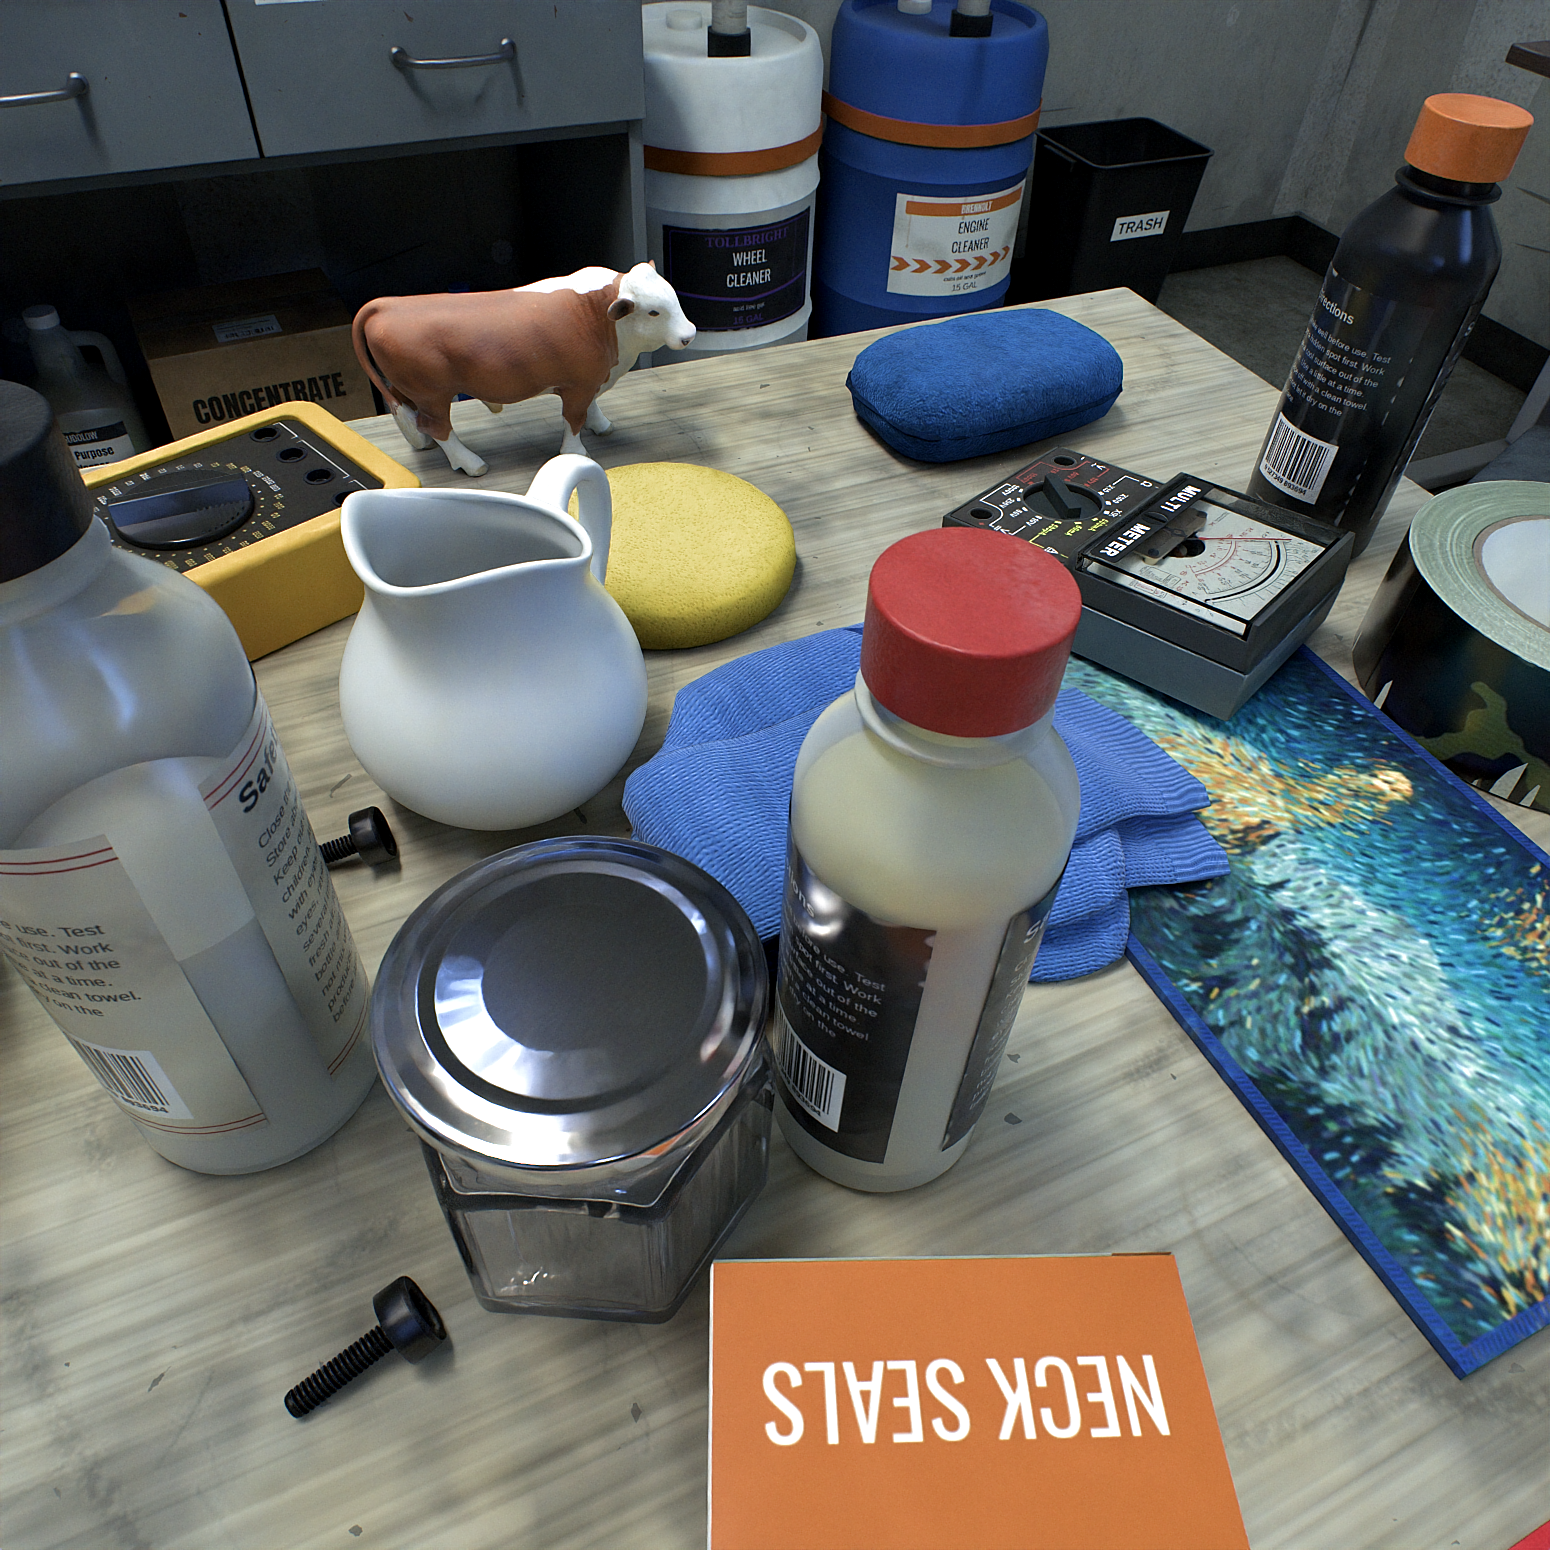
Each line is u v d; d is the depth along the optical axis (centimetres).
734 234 191.6
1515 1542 23.7
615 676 33.0
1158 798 34.5
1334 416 43.2
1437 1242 27.6
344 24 129.3
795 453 51.8
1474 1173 28.9
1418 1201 28.3
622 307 45.6
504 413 53.1
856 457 51.8
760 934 28.5
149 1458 23.7
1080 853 32.6
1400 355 40.9
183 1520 23.0
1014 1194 28.4
